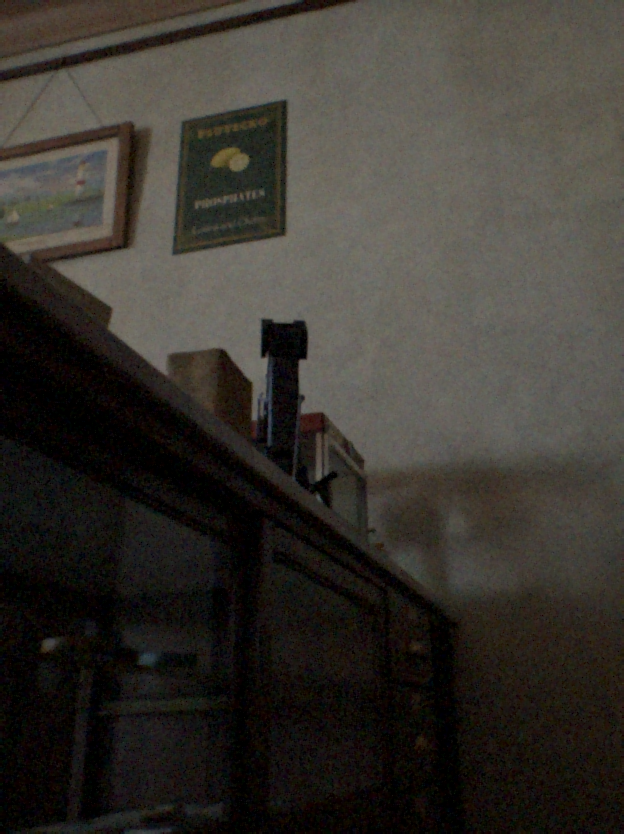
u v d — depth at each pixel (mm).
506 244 2784
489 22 3169
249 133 3237
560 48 3042
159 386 714
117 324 3042
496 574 2382
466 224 2851
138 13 3611
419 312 2764
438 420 2603
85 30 3672
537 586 2343
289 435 1370
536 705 2227
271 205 3077
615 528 2352
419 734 1638
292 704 1488
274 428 1372
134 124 3362
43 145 3408
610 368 2535
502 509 2449
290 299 2905
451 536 2454
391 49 3234
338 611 1531
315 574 1145
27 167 3410
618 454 2430
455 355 2674
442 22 3225
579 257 2702
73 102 3546
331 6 3400
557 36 3066
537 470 2468
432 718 1801
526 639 2296
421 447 2582
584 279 2668
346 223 2971
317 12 3406
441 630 2244
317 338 2819
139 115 3423
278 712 1488
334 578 1222
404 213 2929
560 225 2763
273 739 1472
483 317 2702
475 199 2881
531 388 2570
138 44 3551
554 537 2383
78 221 3253
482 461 2519
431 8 3266
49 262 3235
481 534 2436
